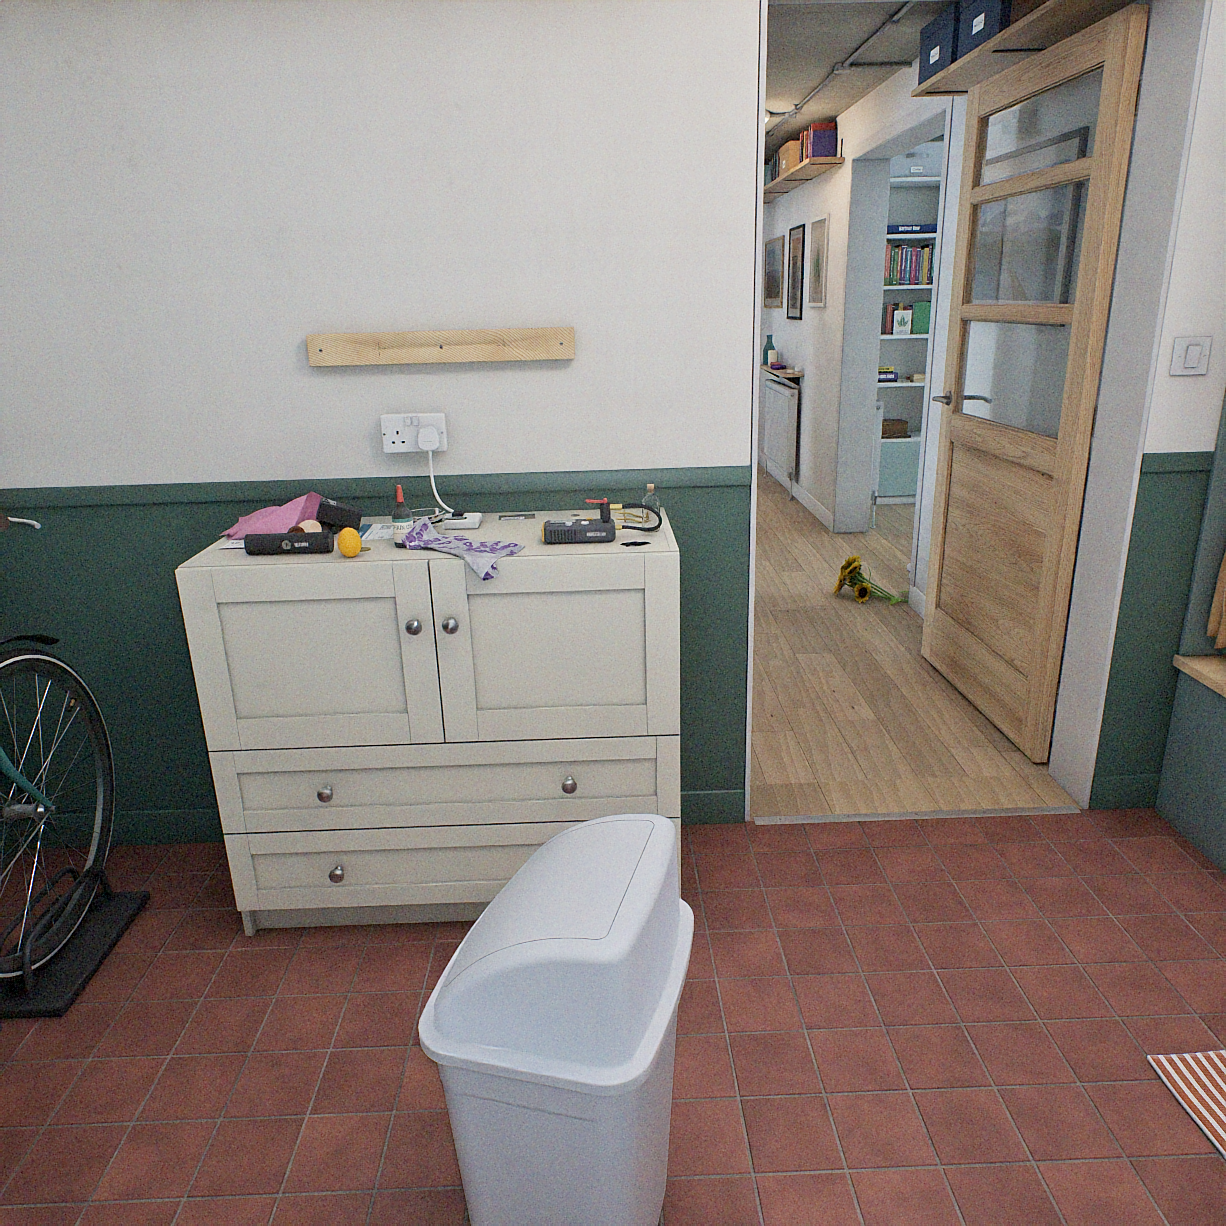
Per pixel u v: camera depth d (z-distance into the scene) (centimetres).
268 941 211.0
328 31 192.1
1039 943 203.3
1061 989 189.8
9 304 207.3
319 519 206.5
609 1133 112.1
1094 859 232.6
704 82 196.8
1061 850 236.7
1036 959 198.5
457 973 115.3
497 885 208.0
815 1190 148.7
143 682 236.6
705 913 216.5
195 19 190.8
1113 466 234.3
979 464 309.6
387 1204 148.3
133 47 192.1
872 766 281.3
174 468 219.7
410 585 185.3
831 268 543.8
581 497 224.3
